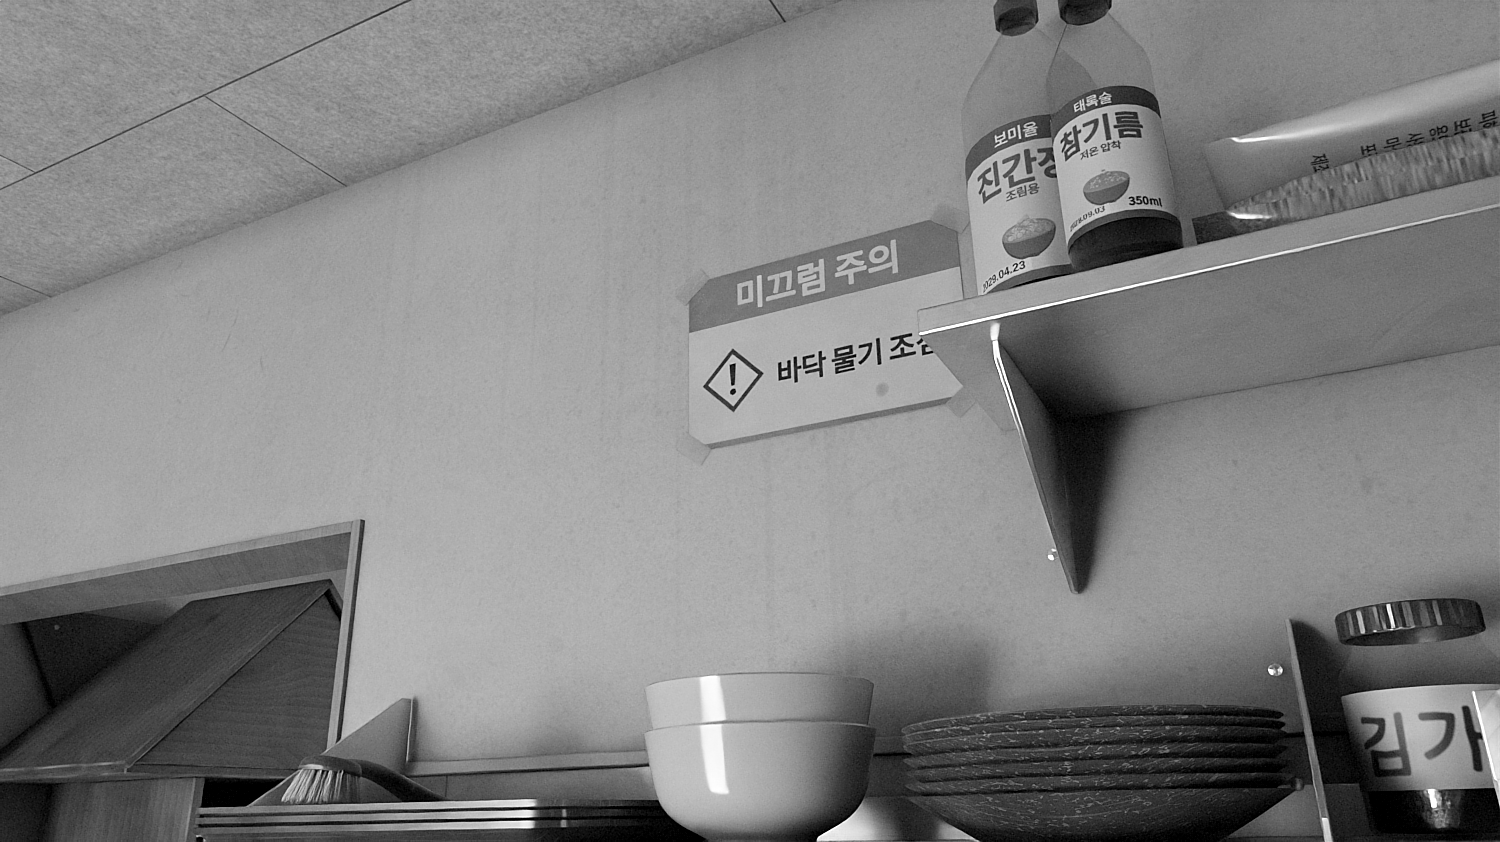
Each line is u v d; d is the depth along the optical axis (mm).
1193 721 518
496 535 1024
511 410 1065
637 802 698
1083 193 640
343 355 1213
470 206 1189
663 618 909
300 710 1692
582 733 912
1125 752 514
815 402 902
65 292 1550
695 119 1069
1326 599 682
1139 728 511
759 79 1045
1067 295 610
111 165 1258
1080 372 706
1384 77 765
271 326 1293
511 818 641
